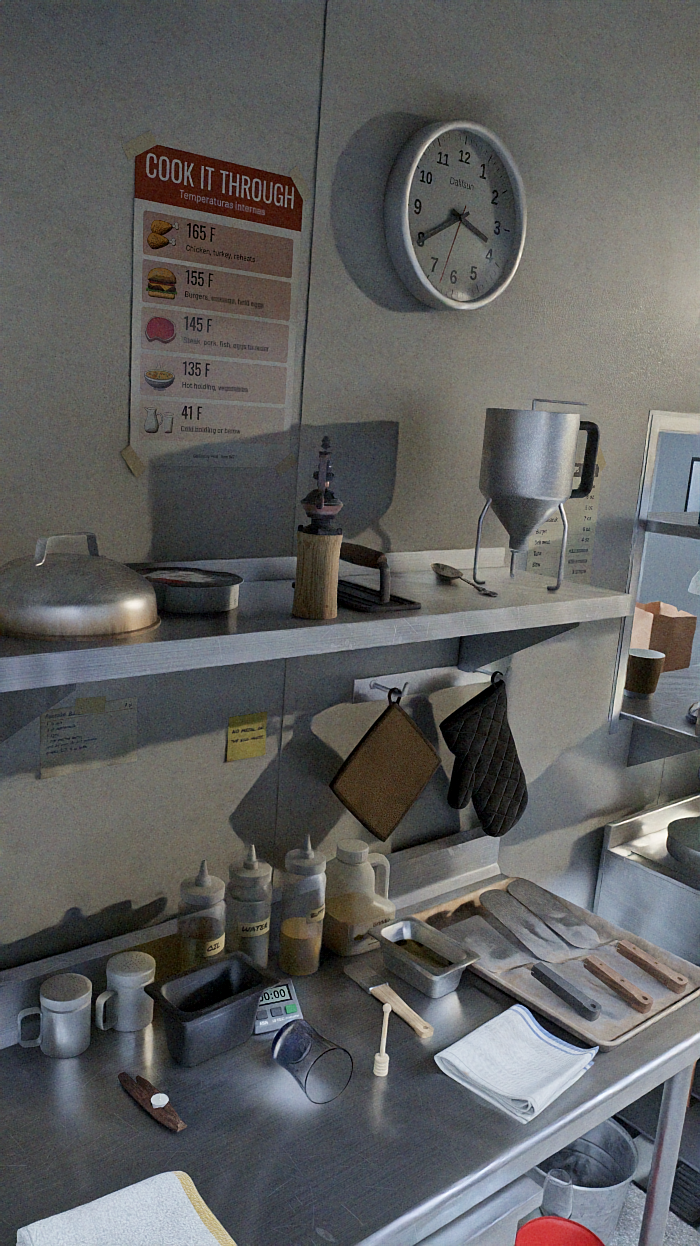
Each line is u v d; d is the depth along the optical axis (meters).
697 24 1.997
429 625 1.428
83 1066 1.385
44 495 1.337
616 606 1.715
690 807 2.571
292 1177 1.214
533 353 1.893
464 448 1.828
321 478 1.302
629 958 1.738
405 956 1.612
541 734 2.165
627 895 2.327
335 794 1.718
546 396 1.942
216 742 1.608
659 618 3.244
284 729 1.691
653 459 2.209
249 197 1.437
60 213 1.271
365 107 1.533
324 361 1.585
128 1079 1.344
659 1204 1.749
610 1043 1.486
